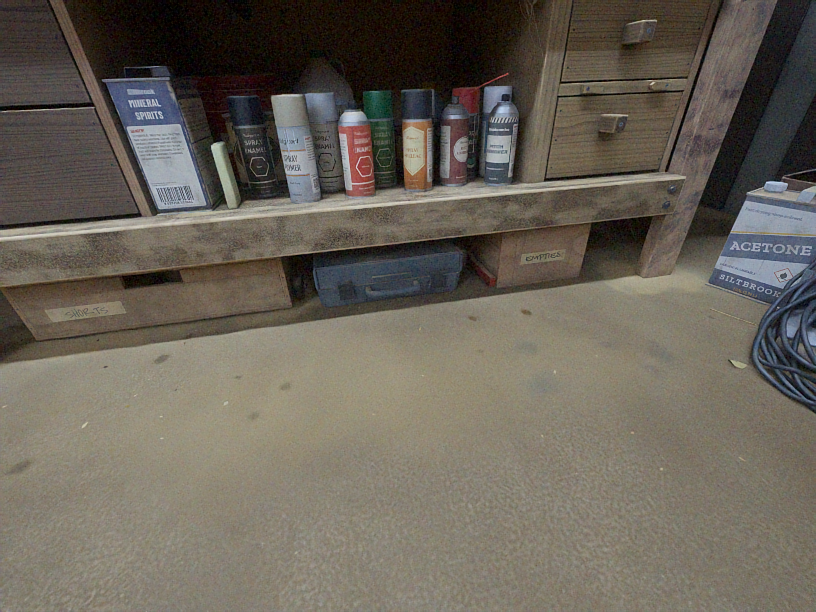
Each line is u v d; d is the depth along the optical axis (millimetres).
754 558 412
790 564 406
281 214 685
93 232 633
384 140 807
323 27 1059
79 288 769
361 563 421
